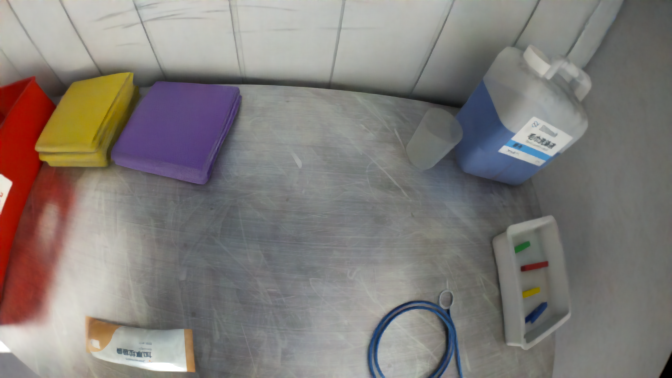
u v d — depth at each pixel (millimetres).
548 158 259
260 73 502
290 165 395
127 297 291
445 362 228
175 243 334
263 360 254
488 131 295
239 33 420
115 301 286
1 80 476
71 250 321
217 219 352
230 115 417
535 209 330
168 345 241
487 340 231
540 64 186
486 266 292
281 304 292
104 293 290
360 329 270
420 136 420
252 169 392
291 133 426
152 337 236
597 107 224
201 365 249
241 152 409
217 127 393
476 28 313
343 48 424
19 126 331
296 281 307
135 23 388
